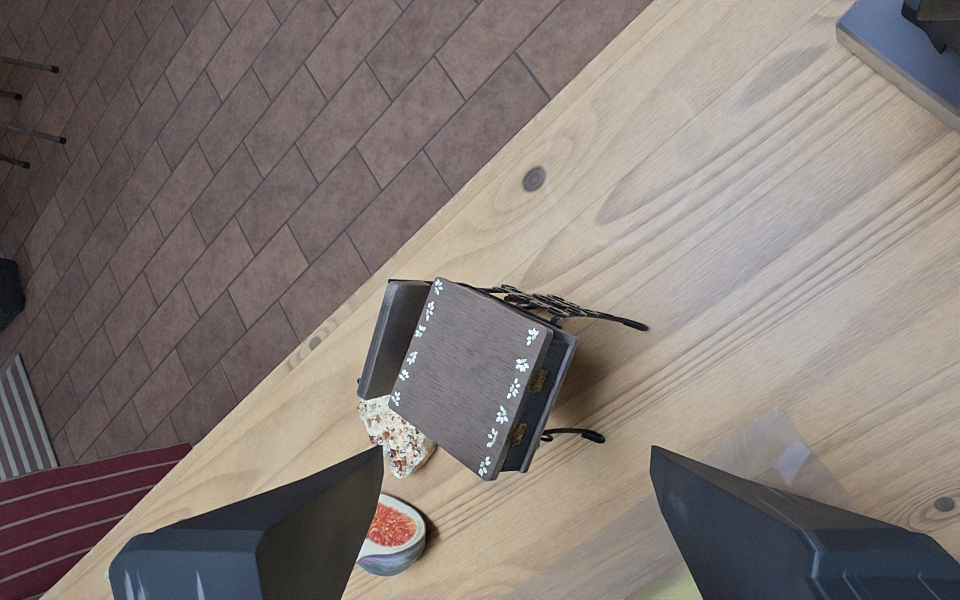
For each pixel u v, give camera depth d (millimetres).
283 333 1659
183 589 115
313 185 1609
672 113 279
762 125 260
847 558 111
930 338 230
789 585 118
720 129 269
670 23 280
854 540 113
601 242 295
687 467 164
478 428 214
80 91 2198
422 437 327
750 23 263
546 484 309
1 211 2493
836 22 232
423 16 1436
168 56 1930
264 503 134
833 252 247
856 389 243
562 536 304
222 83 1794
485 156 1350
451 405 224
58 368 2256
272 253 1683
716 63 270
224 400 1777
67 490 1347
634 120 288
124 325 2036
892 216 237
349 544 161
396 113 1473
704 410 271
